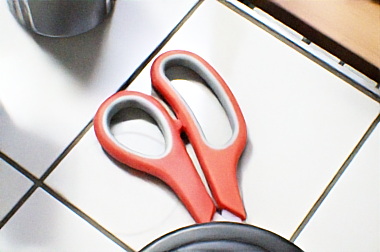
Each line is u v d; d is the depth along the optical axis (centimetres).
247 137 42.5
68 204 40.7
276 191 41.3
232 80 44.0
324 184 41.5
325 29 45.7
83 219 40.3
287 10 46.2
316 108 43.5
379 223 40.7
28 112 42.7
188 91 43.6
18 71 43.7
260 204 40.9
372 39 45.5
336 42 45.5
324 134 42.8
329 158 42.2
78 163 41.5
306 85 44.1
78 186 41.0
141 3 46.0
